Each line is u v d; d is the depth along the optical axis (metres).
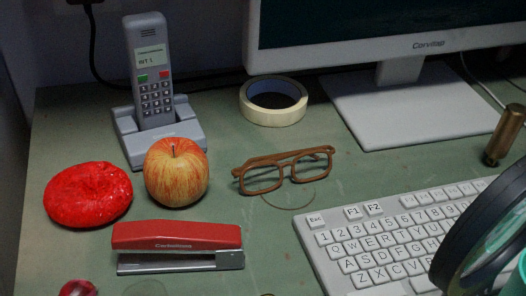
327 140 0.667
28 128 0.805
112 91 0.735
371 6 0.597
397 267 0.490
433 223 0.534
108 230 0.539
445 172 0.627
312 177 0.604
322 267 0.494
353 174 0.618
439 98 0.728
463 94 0.738
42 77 0.751
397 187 0.604
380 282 0.478
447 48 0.674
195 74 0.778
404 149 0.658
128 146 0.598
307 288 0.493
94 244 0.525
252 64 0.611
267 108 0.717
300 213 0.567
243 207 0.571
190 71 0.784
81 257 0.512
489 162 0.639
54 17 0.695
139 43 0.542
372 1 0.593
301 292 0.489
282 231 0.546
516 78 0.797
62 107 0.702
